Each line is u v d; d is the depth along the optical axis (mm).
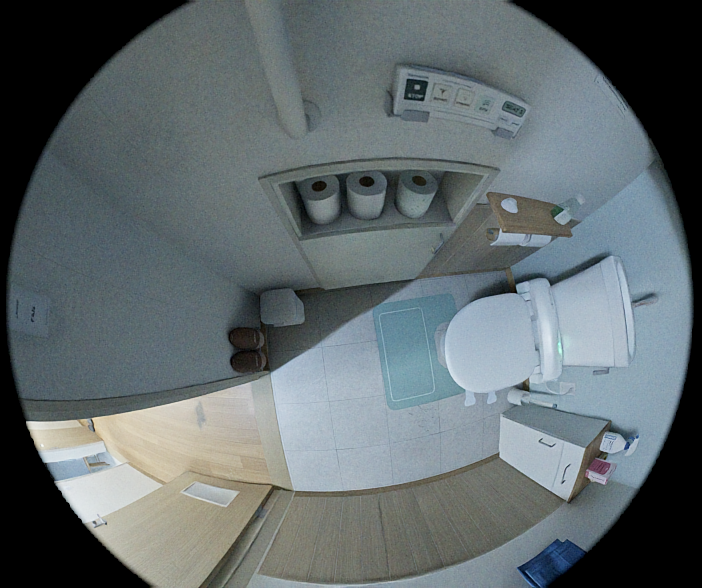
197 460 984
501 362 657
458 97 167
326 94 198
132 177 202
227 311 785
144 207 292
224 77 125
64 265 113
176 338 470
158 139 167
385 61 144
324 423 1048
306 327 1155
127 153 148
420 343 1112
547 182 343
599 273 362
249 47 92
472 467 907
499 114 177
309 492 940
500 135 216
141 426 1018
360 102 217
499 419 997
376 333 1131
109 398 195
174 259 484
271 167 327
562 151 219
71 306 137
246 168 312
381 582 252
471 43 80
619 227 276
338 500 856
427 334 1120
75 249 139
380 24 81
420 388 1063
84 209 141
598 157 160
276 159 311
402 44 112
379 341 1122
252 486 917
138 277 341
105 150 105
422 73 140
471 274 1185
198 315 592
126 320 295
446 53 113
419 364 1090
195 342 556
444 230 609
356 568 344
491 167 338
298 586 228
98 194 170
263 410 1065
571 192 347
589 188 290
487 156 313
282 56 94
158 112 121
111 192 195
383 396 1069
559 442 452
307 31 88
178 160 231
